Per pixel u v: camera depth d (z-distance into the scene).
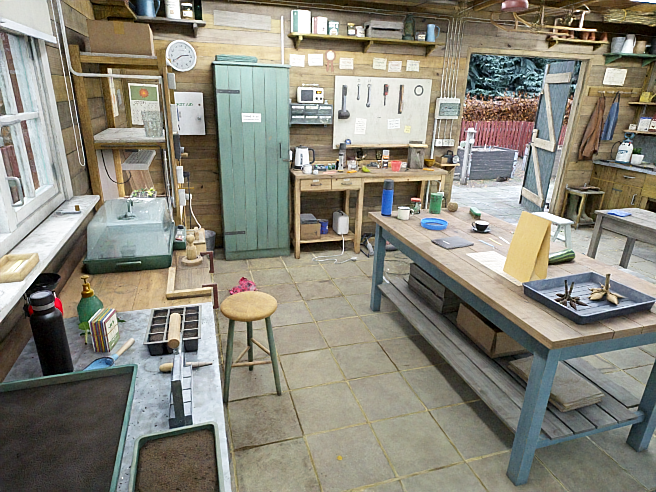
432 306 2.953
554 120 5.756
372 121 4.570
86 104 2.217
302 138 4.436
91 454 0.890
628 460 2.048
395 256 4.503
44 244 1.381
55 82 1.909
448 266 2.206
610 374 2.680
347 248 4.692
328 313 3.307
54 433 0.943
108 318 1.304
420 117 4.718
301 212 4.715
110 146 2.312
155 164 4.102
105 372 1.121
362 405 2.349
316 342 2.923
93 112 2.597
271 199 4.150
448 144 4.915
